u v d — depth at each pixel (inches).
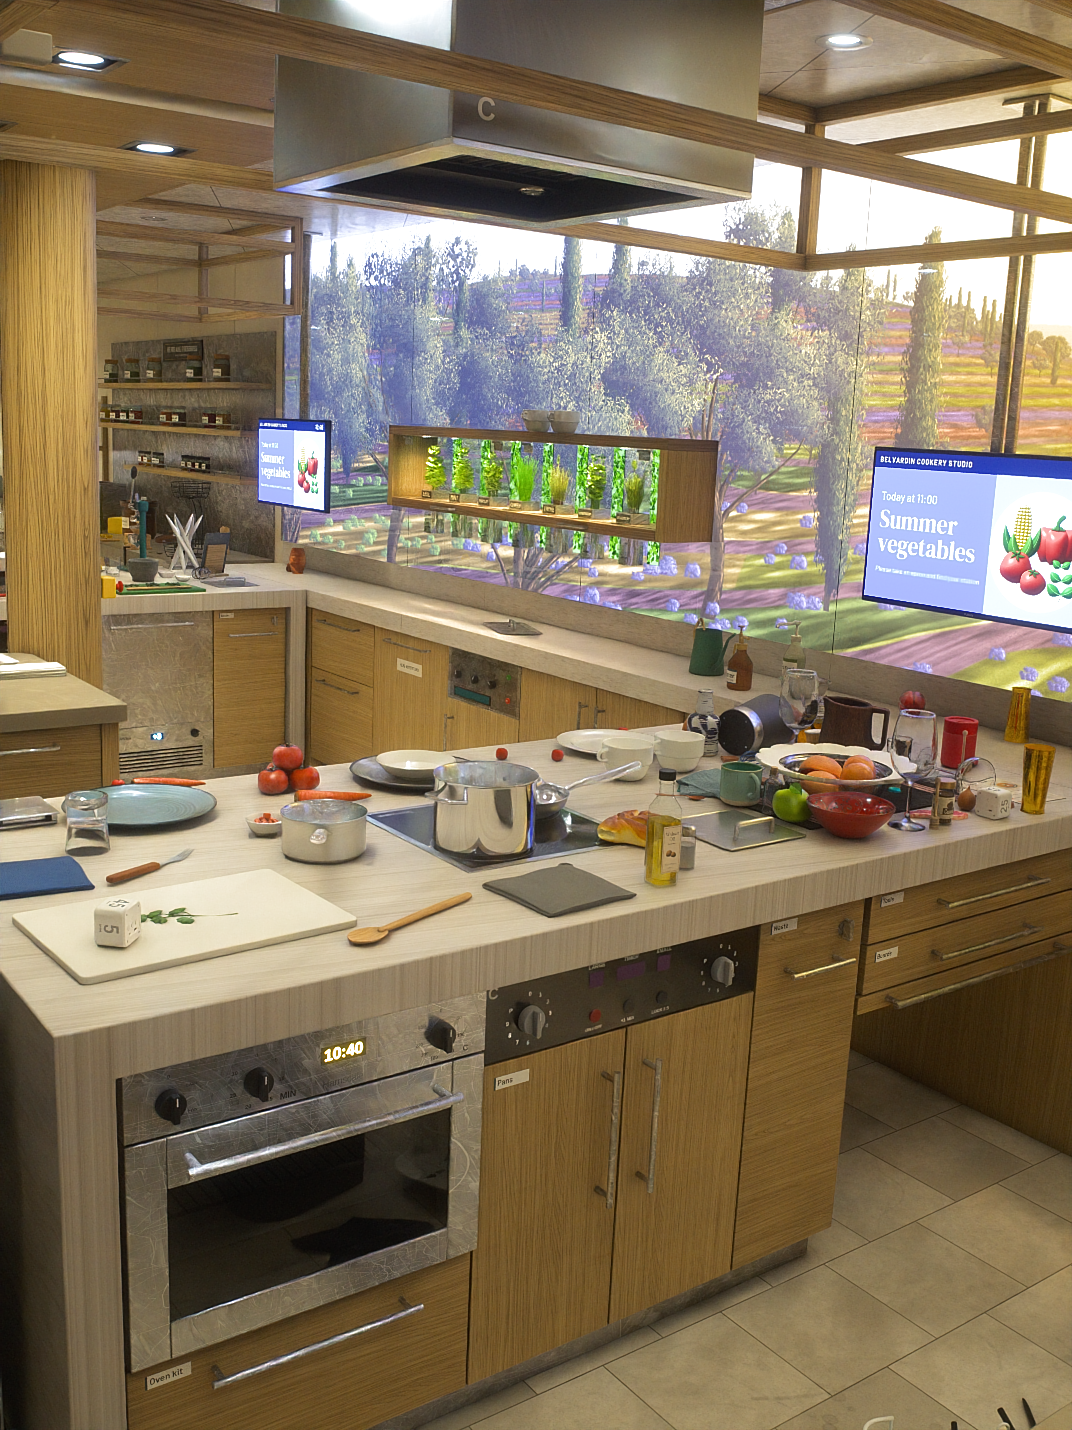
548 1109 91.69
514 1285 92.95
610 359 204.48
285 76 97.65
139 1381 77.10
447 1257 87.91
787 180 173.51
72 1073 70.04
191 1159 74.70
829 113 142.69
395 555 259.70
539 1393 97.63
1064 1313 109.03
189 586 244.19
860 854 106.00
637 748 127.68
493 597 234.26
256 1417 82.36
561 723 195.19
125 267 335.81
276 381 296.53
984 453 141.31
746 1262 107.29
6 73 105.76
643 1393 98.08
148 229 225.54
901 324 161.28
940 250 133.18
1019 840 116.28
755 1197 106.38
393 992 80.96
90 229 174.50
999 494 140.23
